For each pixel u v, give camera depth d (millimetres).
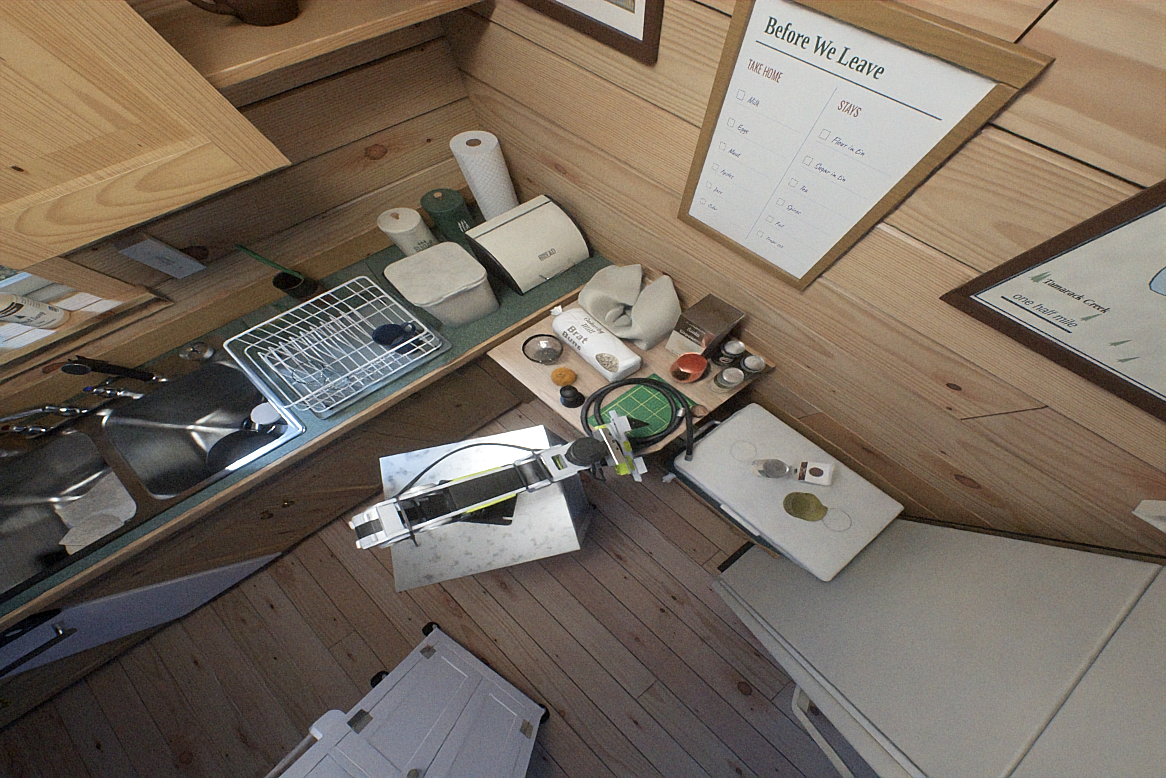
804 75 423
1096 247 374
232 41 543
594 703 1432
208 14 571
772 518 951
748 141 531
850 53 382
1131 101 297
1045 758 466
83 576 804
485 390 1392
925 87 365
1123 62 285
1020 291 451
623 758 1366
